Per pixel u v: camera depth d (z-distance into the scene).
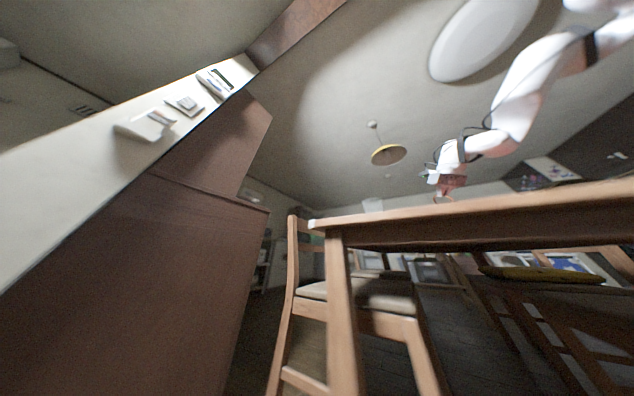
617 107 1.410
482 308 1.013
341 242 0.388
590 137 1.643
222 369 0.374
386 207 3.583
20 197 0.209
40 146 0.234
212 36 0.985
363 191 3.320
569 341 0.396
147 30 0.960
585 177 1.794
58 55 1.082
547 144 1.915
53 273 0.234
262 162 2.307
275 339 0.806
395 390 0.502
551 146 1.949
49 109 1.120
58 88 1.185
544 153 2.081
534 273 0.638
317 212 3.778
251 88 1.290
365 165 2.372
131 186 0.338
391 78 1.213
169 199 0.390
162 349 0.303
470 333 0.878
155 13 0.892
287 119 1.580
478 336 0.846
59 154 0.246
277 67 1.145
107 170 0.285
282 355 0.404
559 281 0.600
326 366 0.610
